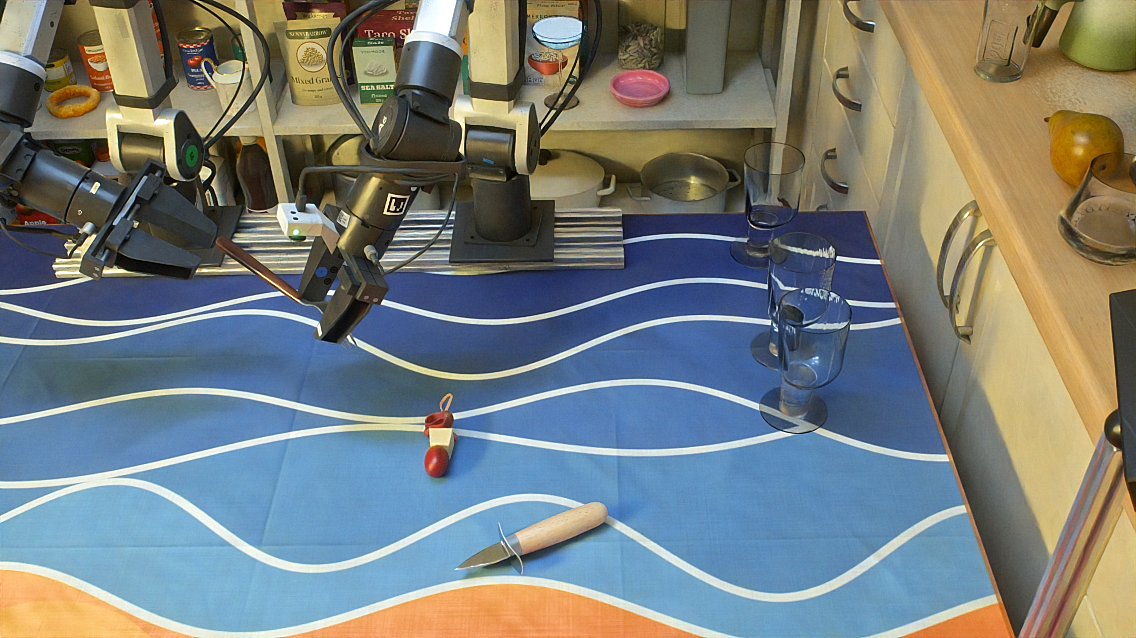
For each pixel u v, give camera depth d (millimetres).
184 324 1332
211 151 2508
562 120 2225
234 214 1461
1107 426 686
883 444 1163
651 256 1420
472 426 1194
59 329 1329
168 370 1270
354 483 1135
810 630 992
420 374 1258
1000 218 1147
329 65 1057
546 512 1101
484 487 1128
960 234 1346
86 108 2271
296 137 2590
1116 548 940
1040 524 1114
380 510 1107
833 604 1013
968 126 1272
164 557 1066
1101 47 1342
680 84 2331
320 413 1213
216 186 2403
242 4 2066
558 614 1010
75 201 1076
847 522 1085
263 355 1287
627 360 1270
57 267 1394
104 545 1078
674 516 1095
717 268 1398
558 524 1058
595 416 1202
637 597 1023
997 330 1227
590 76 2364
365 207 1072
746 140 2595
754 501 1108
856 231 1454
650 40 2329
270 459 1162
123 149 1328
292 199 2377
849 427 1183
